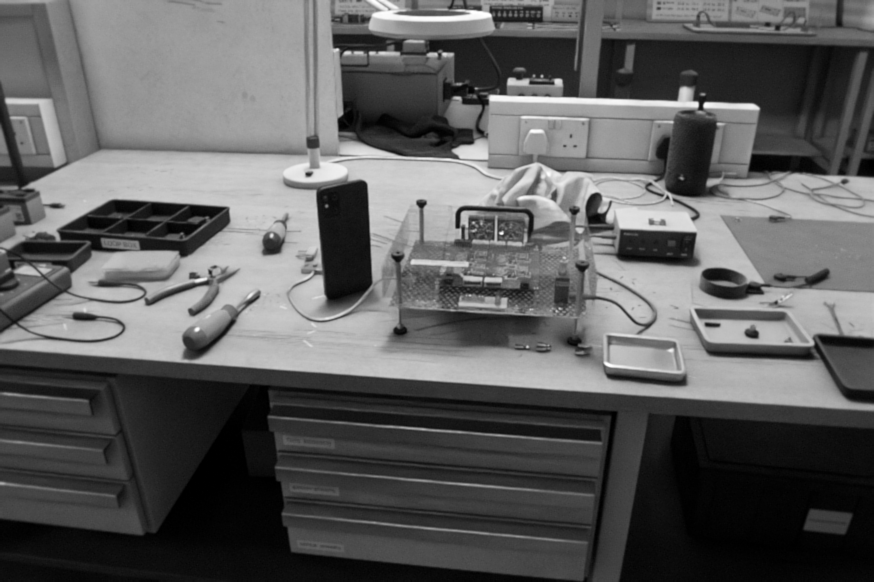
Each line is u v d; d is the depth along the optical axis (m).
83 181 1.466
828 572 1.195
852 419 0.754
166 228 1.181
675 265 1.083
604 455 0.877
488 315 0.938
